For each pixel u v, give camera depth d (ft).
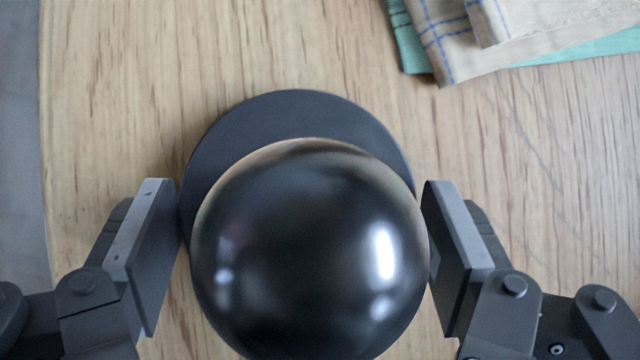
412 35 0.450
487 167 0.461
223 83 0.447
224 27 0.447
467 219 0.349
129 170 0.440
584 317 0.256
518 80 0.464
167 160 0.442
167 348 0.439
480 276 0.306
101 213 0.437
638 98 0.474
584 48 0.464
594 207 0.468
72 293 0.262
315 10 0.453
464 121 0.460
